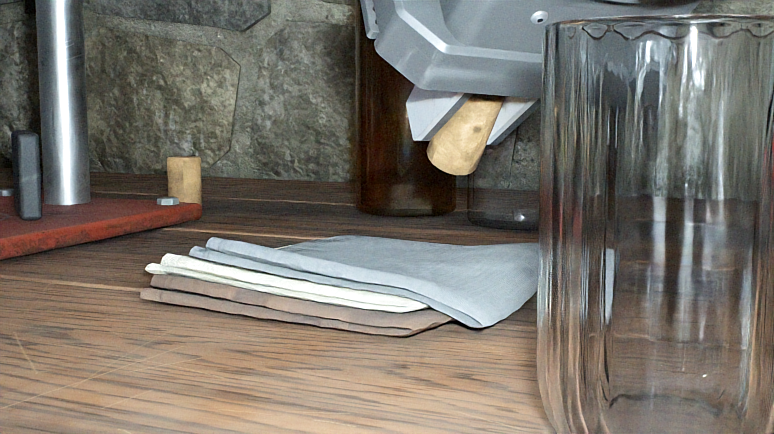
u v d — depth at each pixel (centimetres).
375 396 27.8
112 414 26.2
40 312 38.3
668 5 33.6
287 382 29.1
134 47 102.7
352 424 25.4
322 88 94.4
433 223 64.7
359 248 45.1
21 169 55.2
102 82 104.9
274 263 38.8
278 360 31.5
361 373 30.1
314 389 28.4
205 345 33.4
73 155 63.6
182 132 101.6
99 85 105.1
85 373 30.0
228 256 39.2
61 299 40.7
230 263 38.7
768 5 78.4
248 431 24.9
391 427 25.2
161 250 53.4
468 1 32.6
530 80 36.1
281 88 96.2
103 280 44.9
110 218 56.9
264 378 29.5
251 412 26.4
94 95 105.6
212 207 73.4
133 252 52.8
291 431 24.9
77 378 29.5
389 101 91.9
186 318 37.3
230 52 98.5
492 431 24.9
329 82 94.1
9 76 109.7
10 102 110.1
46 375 29.8
